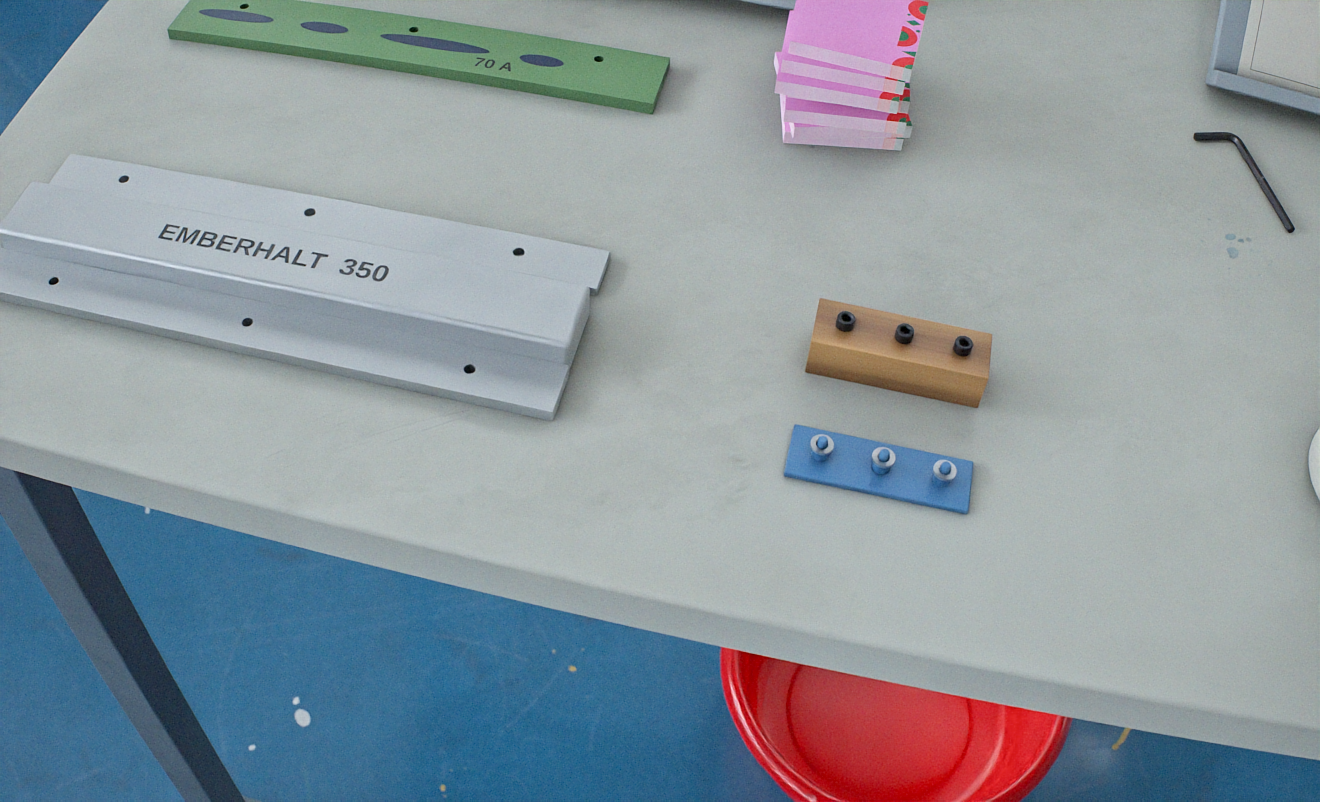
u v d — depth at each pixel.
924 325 0.715
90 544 0.927
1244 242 0.812
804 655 0.646
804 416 0.706
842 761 1.490
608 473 0.677
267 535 0.676
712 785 1.469
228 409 0.688
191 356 0.709
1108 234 0.807
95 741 1.446
